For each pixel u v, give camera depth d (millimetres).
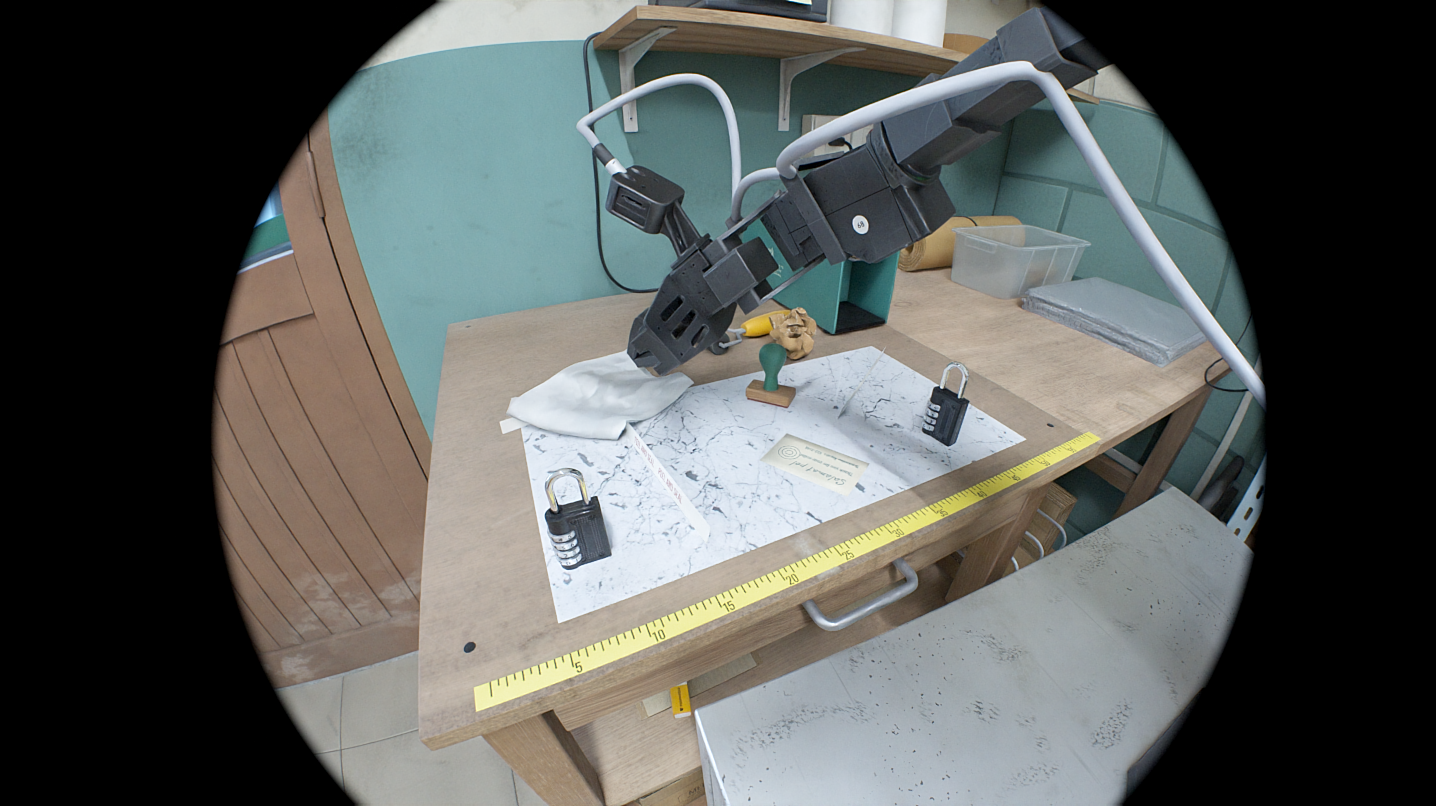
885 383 563
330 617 916
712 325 378
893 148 213
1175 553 320
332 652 947
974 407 519
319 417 718
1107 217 907
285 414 686
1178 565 310
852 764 216
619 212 329
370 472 811
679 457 438
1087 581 304
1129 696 232
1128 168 829
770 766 216
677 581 323
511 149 647
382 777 814
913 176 223
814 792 205
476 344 657
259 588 791
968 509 383
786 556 342
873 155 225
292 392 673
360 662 1000
